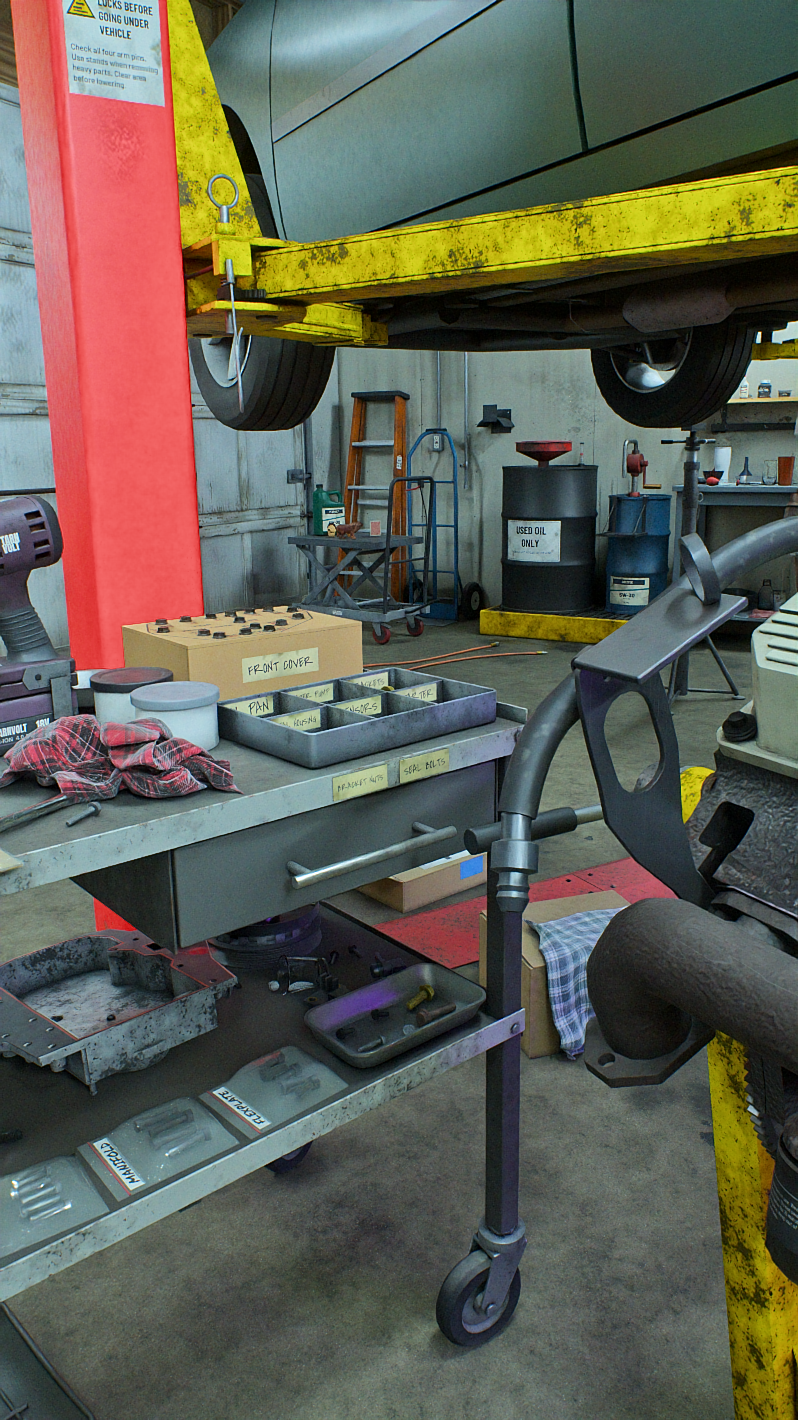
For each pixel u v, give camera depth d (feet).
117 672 4.002
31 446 16.631
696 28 4.479
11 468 16.347
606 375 12.738
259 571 22.014
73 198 5.391
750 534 2.064
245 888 3.234
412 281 5.147
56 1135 3.522
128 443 5.771
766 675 1.977
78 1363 4.421
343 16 6.891
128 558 5.897
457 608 22.530
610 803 1.945
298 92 7.560
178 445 5.911
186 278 5.880
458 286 5.333
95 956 4.571
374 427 23.705
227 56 8.734
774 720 2.020
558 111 5.322
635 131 4.955
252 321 6.158
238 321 6.148
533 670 17.696
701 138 4.660
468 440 22.625
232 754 3.603
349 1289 4.789
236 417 9.604
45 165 5.626
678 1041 2.122
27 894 9.081
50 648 3.753
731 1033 1.795
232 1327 4.591
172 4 5.674
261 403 9.282
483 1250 4.467
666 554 20.158
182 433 5.909
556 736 1.895
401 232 5.113
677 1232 5.105
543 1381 4.306
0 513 3.507
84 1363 4.421
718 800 2.186
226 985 3.968
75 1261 3.057
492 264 4.867
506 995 4.139
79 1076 3.660
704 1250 4.990
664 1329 4.550
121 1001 4.238
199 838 3.079
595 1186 5.428
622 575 20.116
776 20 4.161
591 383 21.028
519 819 1.858
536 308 9.593
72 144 5.335
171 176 5.607
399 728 3.631
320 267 5.433
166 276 5.695
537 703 15.461
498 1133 4.297
